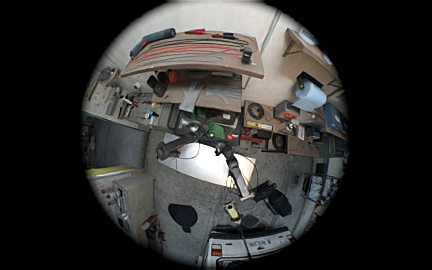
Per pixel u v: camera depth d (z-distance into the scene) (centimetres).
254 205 144.7
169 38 25.9
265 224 130.6
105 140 171.0
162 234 115.6
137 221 76.9
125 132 176.2
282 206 112.5
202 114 98.0
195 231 130.5
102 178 57.9
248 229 130.1
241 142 171.7
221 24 24.2
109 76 42.7
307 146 91.7
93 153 159.6
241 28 24.5
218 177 82.3
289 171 157.0
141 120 89.4
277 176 156.2
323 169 115.2
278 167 160.1
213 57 21.5
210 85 49.9
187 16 20.2
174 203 146.2
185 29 27.1
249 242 78.1
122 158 162.3
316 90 30.8
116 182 76.6
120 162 159.8
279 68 40.3
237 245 74.7
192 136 65.7
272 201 124.4
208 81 52.9
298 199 139.0
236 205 141.8
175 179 157.5
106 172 80.8
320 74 27.1
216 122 96.8
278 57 33.3
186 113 95.5
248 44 23.4
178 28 26.1
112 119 78.0
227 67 21.1
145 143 171.1
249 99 87.0
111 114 75.0
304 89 36.2
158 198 146.9
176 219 135.9
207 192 153.1
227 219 138.9
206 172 83.3
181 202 147.3
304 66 29.7
